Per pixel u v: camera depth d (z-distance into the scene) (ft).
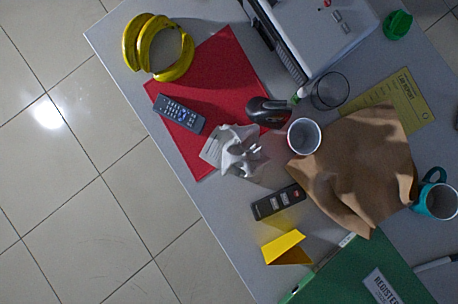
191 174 2.908
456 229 2.873
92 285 5.292
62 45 5.477
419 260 2.862
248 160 2.711
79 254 5.316
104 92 5.436
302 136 2.913
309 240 2.875
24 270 5.311
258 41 2.960
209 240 5.313
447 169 2.896
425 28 5.451
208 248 5.307
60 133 5.408
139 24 2.771
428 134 2.911
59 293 5.290
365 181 2.846
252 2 2.671
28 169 5.384
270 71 2.946
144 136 5.398
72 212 5.347
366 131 2.828
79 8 5.504
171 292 5.279
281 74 2.945
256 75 2.940
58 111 5.429
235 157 2.704
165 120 2.927
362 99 2.922
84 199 5.356
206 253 5.304
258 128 2.866
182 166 2.911
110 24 2.975
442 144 2.907
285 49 2.654
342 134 2.899
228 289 5.275
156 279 5.290
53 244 5.326
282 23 2.639
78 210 5.348
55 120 5.419
